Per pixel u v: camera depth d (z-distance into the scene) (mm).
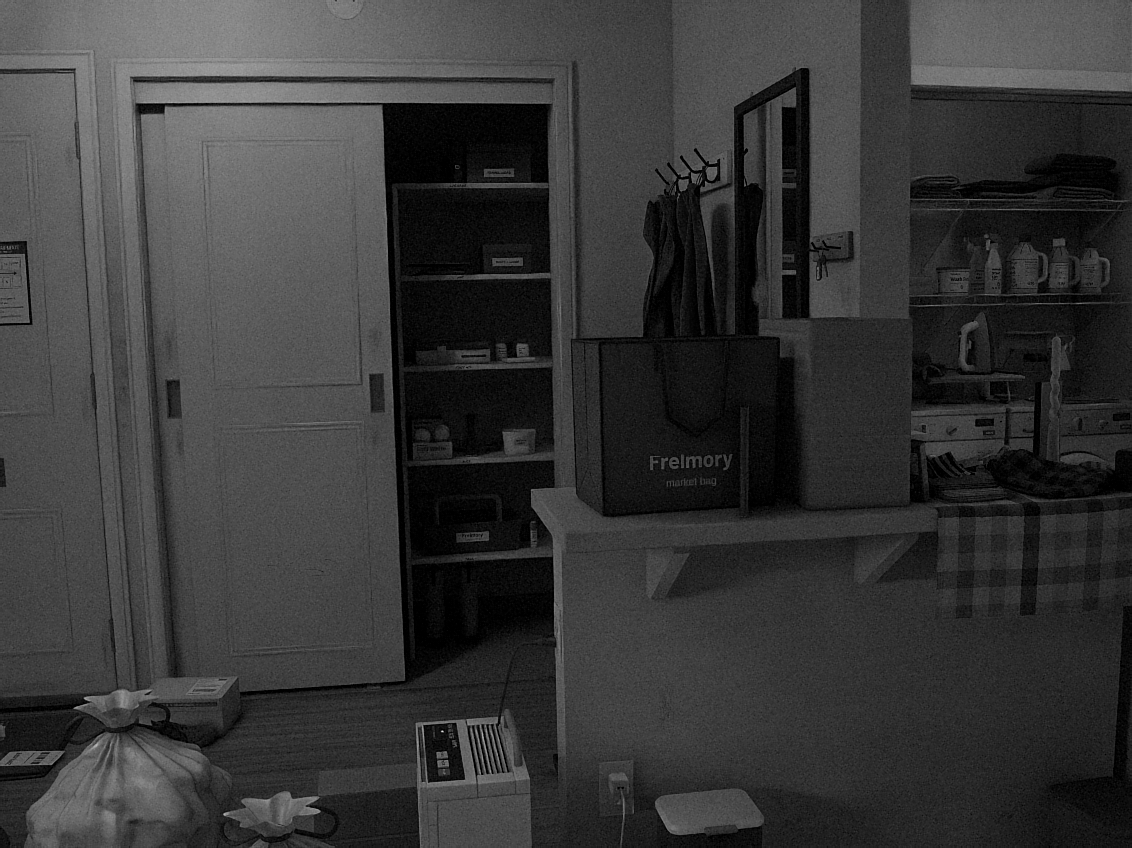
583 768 2091
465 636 4066
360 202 3433
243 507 3488
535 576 4465
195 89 3297
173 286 3407
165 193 3370
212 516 3475
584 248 3534
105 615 3428
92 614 3421
